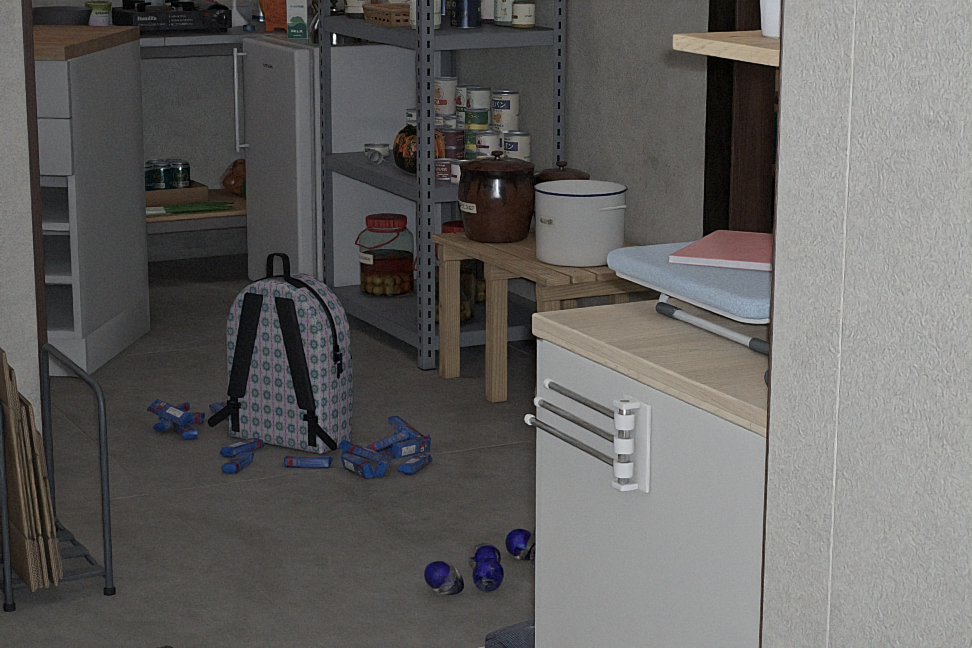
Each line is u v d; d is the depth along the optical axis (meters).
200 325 6.379
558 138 5.868
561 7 5.786
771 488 2.197
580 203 5.222
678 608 2.440
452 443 5.119
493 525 4.499
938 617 1.962
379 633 3.877
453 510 4.600
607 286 5.243
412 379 5.736
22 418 3.885
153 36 6.664
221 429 5.236
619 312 2.705
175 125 7.302
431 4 5.604
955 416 1.909
